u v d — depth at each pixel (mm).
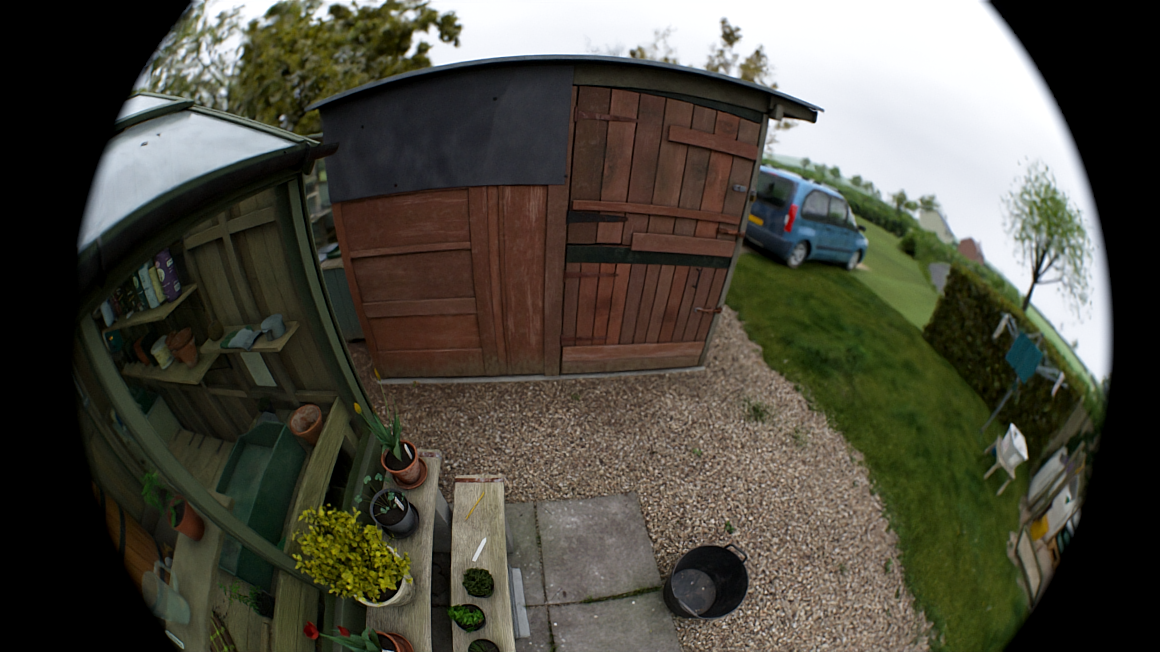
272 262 687
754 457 2090
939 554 1069
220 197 303
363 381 2338
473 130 1490
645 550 1539
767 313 3895
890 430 2276
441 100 1340
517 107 1460
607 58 1286
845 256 6045
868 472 1900
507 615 864
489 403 2346
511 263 2037
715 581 1352
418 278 1972
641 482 1916
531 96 1435
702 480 1940
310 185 3095
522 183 1733
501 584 965
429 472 1116
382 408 2143
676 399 2547
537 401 2431
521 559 1443
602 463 2017
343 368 935
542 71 1355
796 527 1600
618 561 1480
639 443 2172
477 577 868
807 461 2043
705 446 2172
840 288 5287
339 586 455
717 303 2530
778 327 3665
